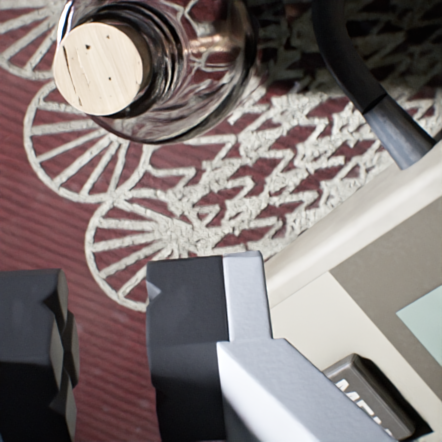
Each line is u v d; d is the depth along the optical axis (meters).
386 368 0.240
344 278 0.234
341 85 0.238
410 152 0.233
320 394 0.105
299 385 0.107
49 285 0.123
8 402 0.118
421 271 0.225
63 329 0.126
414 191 0.219
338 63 0.237
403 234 0.223
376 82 0.235
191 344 0.114
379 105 0.233
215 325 0.115
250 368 0.109
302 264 0.238
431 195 0.217
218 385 0.118
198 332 0.115
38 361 0.114
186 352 0.114
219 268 0.123
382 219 0.224
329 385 0.106
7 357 0.114
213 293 0.120
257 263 0.123
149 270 0.124
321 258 0.235
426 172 0.217
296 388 0.106
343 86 0.237
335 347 0.243
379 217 0.224
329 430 0.101
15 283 0.123
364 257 0.230
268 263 0.265
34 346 0.115
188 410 0.121
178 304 0.118
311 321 0.243
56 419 0.121
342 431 0.101
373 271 0.230
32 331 0.117
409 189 0.219
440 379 0.236
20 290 0.122
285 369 0.109
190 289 0.120
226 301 0.118
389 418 0.240
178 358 0.115
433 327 0.230
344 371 0.240
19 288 0.122
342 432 0.101
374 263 0.229
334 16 0.238
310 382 0.107
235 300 0.118
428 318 0.229
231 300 0.118
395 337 0.235
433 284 0.226
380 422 0.242
